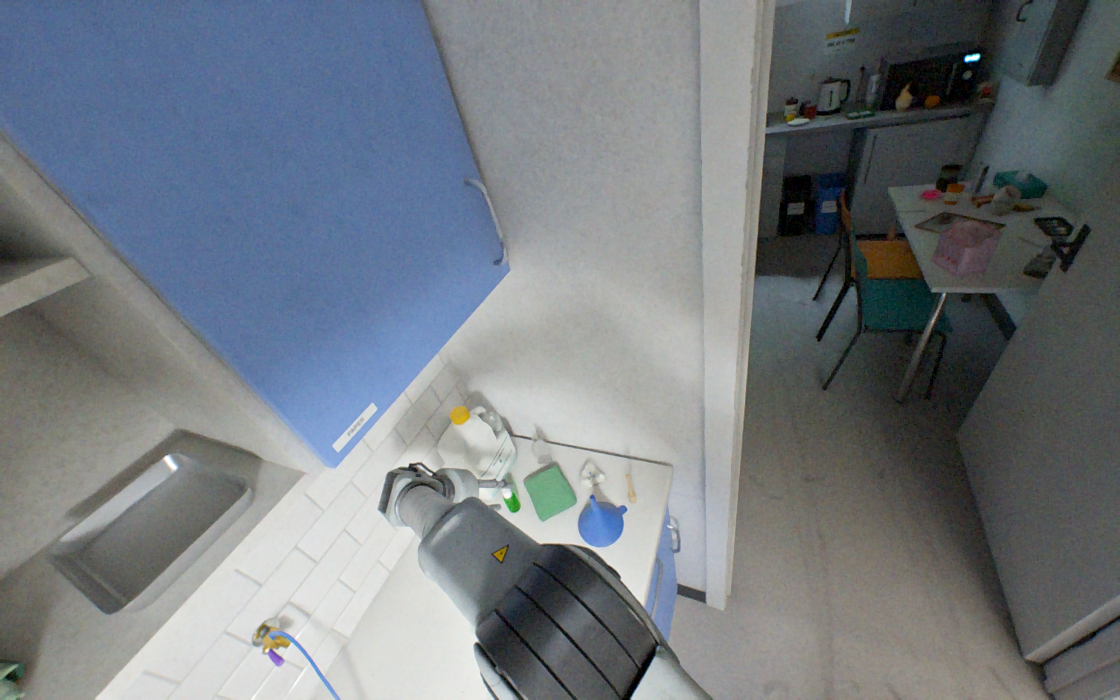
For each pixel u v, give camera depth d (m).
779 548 1.733
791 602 1.579
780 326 2.788
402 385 0.612
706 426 0.962
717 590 1.507
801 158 3.707
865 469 1.912
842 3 3.002
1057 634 1.194
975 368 2.202
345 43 0.492
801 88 3.394
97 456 0.542
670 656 0.309
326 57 0.472
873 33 3.042
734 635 1.538
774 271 3.302
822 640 1.472
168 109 0.352
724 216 0.640
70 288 0.387
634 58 0.560
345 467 0.900
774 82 3.432
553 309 0.916
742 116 0.548
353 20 0.499
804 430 2.138
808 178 3.577
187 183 0.367
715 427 0.953
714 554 1.341
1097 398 1.143
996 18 2.694
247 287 0.417
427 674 0.852
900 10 2.701
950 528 1.654
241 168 0.404
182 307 0.371
